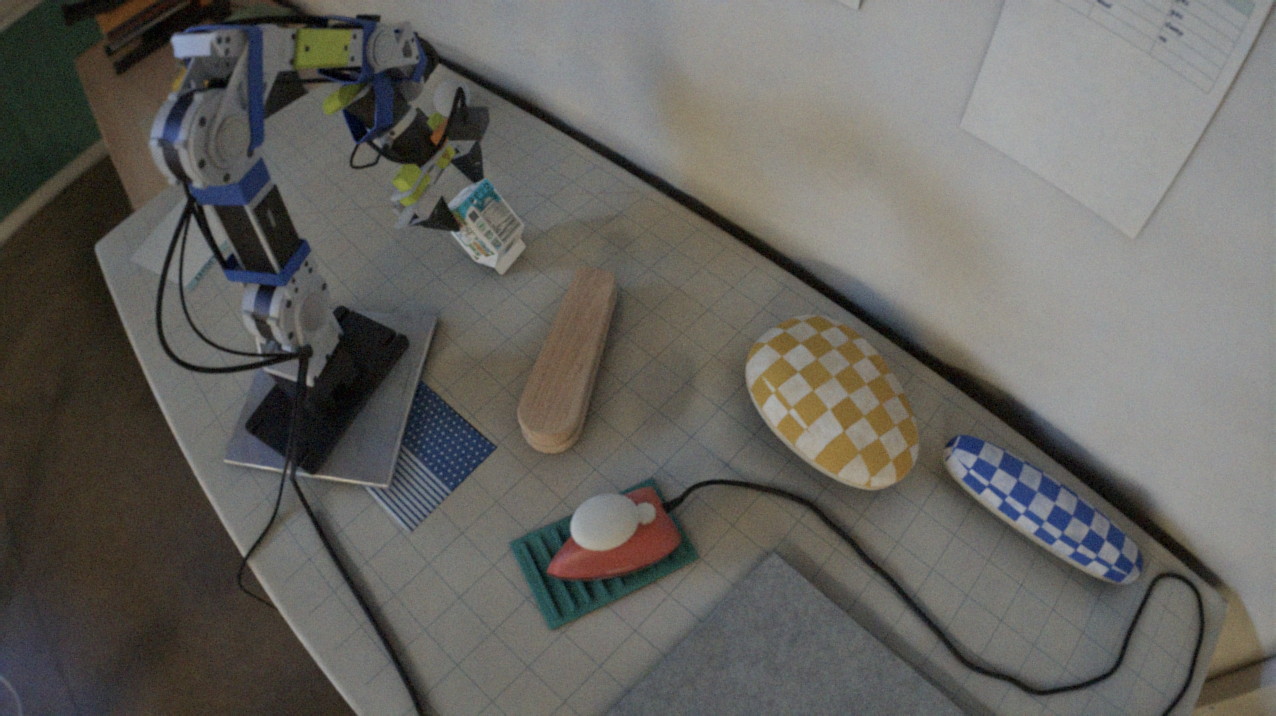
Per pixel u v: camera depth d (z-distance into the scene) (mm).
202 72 464
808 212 853
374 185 978
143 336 802
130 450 1631
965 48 553
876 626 640
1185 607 635
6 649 1199
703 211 1003
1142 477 697
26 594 1313
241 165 488
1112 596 650
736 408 780
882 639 632
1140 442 672
